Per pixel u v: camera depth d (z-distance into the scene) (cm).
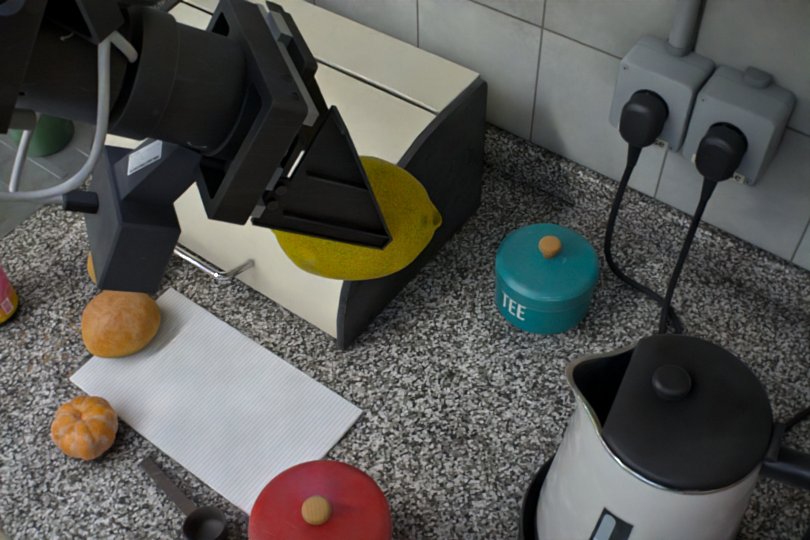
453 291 91.9
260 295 92.2
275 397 83.9
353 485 66.6
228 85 40.6
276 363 86.3
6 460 80.7
